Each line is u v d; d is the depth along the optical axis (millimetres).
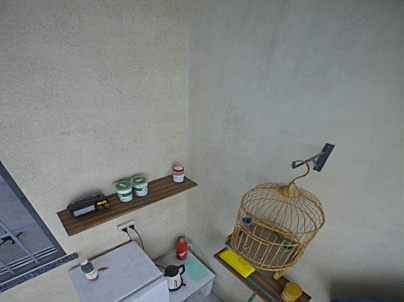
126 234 1489
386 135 599
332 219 831
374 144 628
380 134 608
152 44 896
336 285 954
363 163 670
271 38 714
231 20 790
